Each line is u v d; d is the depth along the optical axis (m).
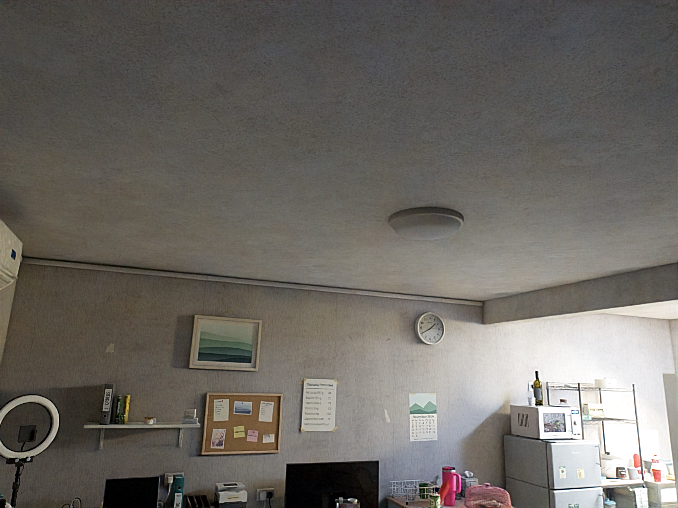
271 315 3.869
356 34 1.067
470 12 0.993
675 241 2.527
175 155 1.694
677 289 2.937
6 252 2.253
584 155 1.602
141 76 1.243
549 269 3.241
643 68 1.153
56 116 1.454
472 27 1.035
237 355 3.701
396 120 1.419
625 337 5.219
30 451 2.908
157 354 3.510
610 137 1.480
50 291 3.343
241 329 3.751
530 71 1.176
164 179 1.910
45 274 3.353
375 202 2.092
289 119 1.432
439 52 1.118
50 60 1.190
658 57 1.112
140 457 3.342
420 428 4.142
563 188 1.880
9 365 3.174
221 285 3.773
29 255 3.289
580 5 0.966
